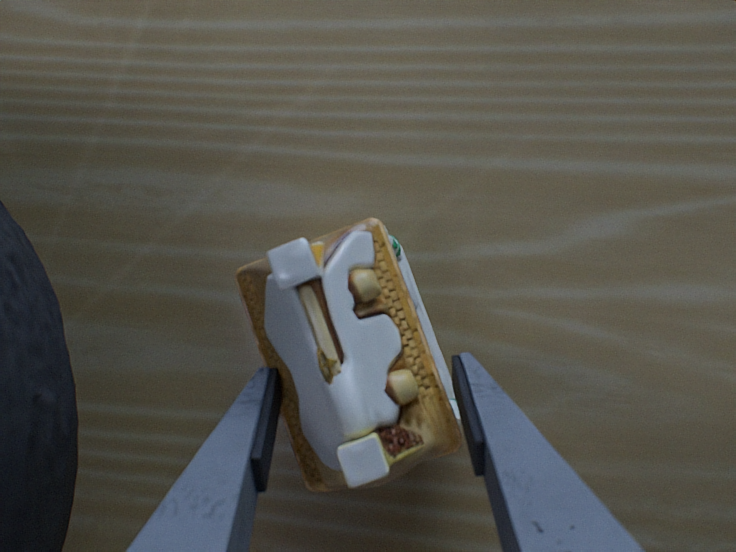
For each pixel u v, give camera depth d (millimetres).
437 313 195
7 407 136
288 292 134
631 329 189
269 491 196
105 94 210
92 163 209
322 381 132
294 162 202
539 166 195
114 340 204
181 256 204
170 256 204
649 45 194
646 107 193
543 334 192
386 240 153
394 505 193
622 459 187
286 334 139
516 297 193
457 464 192
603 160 193
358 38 203
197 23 208
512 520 100
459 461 192
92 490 202
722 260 188
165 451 200
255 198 203
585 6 197
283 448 197
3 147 212
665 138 192
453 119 198
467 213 196
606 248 191
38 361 148
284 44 205
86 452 203
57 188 209
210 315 202
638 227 191
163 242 205
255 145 204
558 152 195
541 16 198
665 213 190
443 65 200
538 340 192
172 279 204
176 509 107
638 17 195
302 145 202
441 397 149
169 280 204
